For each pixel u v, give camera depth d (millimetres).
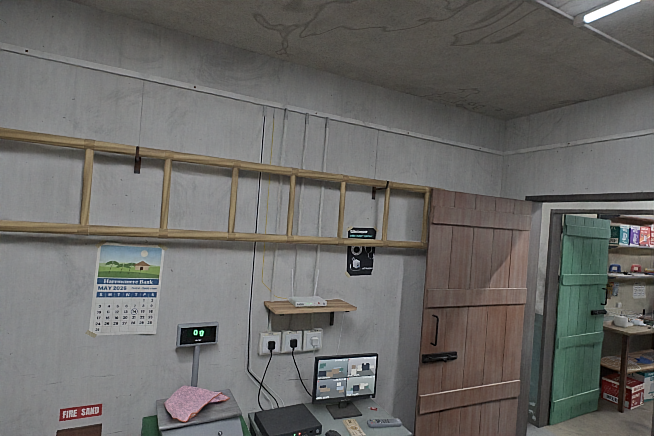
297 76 1938
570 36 1483
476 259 2220
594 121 2113
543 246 3498
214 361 1790
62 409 1520
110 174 1575
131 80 1600
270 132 1882
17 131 1354
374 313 2195
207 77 1739
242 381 1854
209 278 1769
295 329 1968
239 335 1841
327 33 1600
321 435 1716
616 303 4401
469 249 2195
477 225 2198
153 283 1660
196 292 1744
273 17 1504
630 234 4106
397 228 2252
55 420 1514
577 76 1842
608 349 4367
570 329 3567
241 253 1833
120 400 1616
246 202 1837
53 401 1509
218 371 1800
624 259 4467
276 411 1808
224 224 1793
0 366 1431
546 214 3493
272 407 1864
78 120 1519
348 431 1758
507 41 1557
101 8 1532
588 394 3733
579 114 2190
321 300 1869
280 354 1940
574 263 3565
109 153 1571
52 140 1398
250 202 1846
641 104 1913
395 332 2268
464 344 2198
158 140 1654
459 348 2183
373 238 2176
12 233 1435
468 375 2218
